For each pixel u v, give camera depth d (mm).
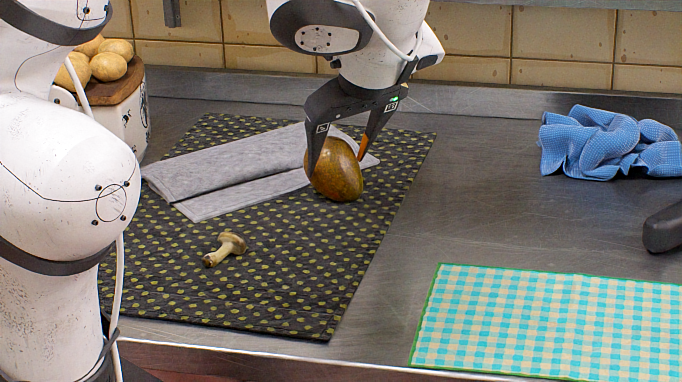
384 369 1306
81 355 1029
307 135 1532
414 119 1890
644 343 1325
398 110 1916
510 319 1377
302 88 1937
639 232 1548
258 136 1832
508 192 1659
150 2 1976
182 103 1977
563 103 1849
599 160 1668
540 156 1757
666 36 1808
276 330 1366
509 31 1860
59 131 903
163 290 1451
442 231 1567
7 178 898
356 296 1433
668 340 1328
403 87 1512
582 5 1637
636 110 1827
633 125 1665
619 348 1318
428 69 1917
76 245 910
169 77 1983
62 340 1008
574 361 1299
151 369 1380
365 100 1468
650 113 1824
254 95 1962
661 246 1482
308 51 1342
